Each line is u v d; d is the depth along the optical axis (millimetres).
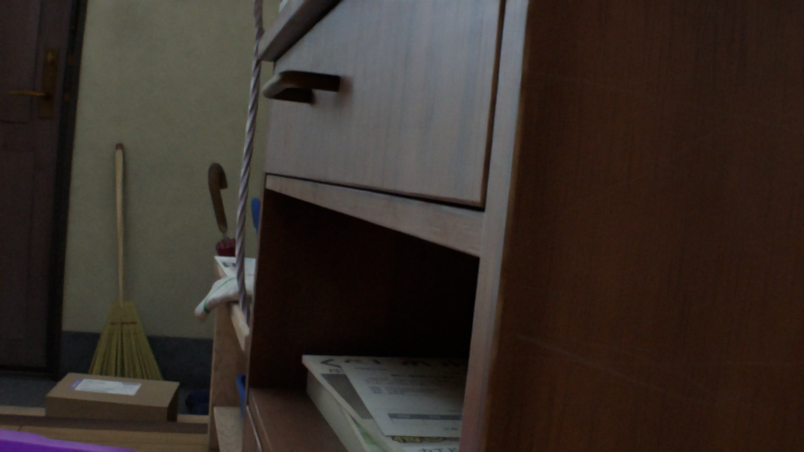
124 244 2636
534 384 216
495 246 216
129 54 2578
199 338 2733
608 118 214
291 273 784
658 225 222
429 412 613
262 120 2721
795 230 236
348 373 712
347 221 794
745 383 236
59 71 2587
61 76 2591
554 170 211
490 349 214
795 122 232
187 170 2669
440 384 704
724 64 223
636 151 218
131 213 2632
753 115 228
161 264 2676
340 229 793
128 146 2608
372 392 656
